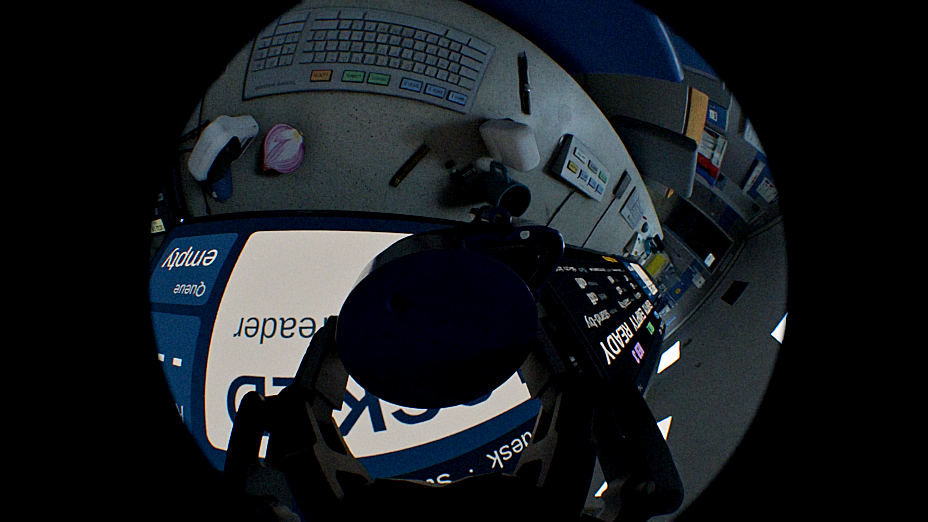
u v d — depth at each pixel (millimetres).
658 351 291
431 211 397
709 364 1068
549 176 442
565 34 136
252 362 69
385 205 344
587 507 667
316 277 136
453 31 141
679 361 2029
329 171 249
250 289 95
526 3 87
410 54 155
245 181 164
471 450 98
